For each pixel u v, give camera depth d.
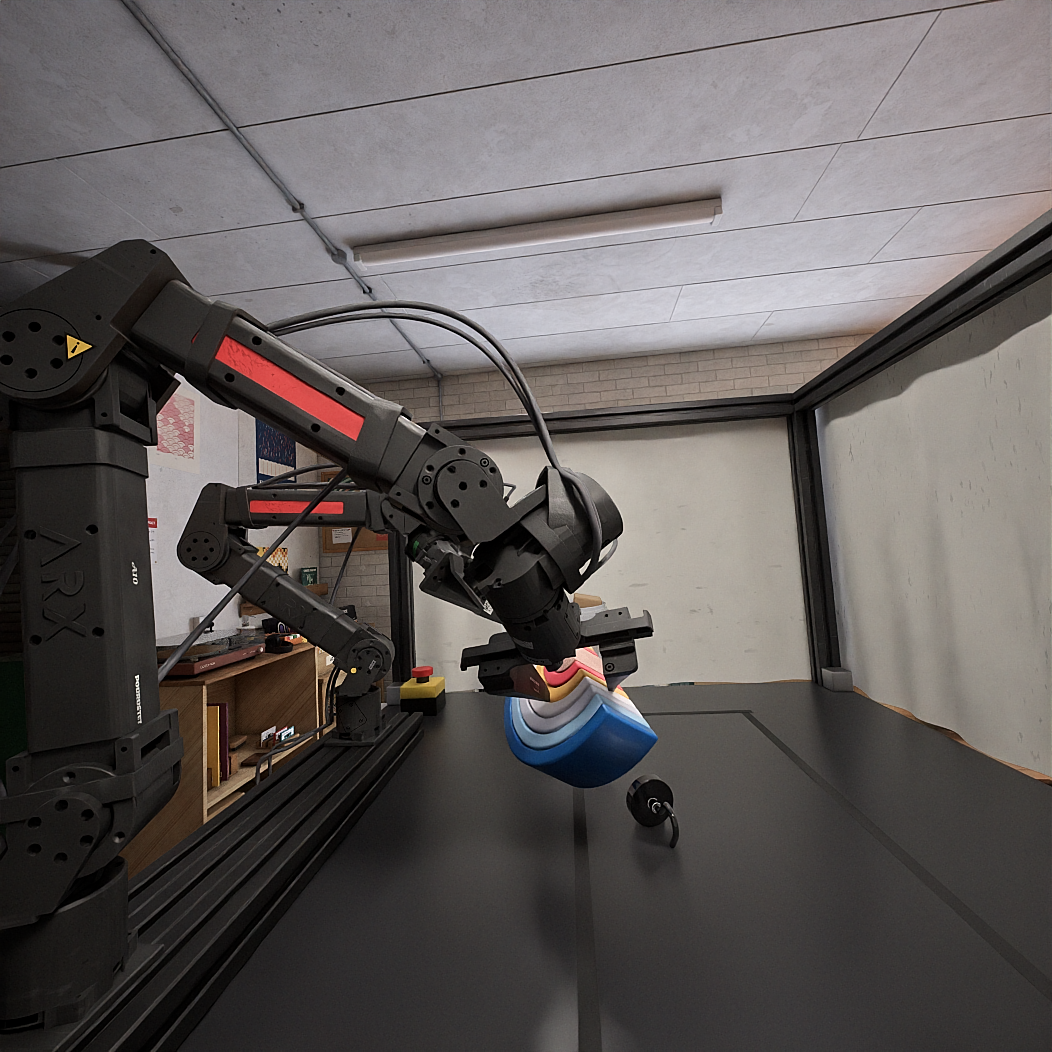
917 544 0.751
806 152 1.711
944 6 1.260
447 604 1.081
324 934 0.382
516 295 2.545
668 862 0.446
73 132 1.480
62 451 0.288
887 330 0.703
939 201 2.002
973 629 0.641
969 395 0.636
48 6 1.152
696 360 3.394
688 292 2.608
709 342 3.265
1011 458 0.585
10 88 1.338
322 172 1.682
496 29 1.256
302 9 1.187
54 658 0.280
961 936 0.347
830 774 0.596
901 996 0.304
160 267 0.300
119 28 1.207
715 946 0.350
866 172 1.821
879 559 0.840
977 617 0.635
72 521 0.288
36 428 0.290
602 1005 0.309
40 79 1.319
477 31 1.259
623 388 3.441
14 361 0.274
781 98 1.497
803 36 1.316
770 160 1.738
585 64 1.359
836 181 1.858
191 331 0.312
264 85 1.368
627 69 1.380
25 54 1.254
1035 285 0.536
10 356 0.276
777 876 0.419
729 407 1.017
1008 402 0.582
